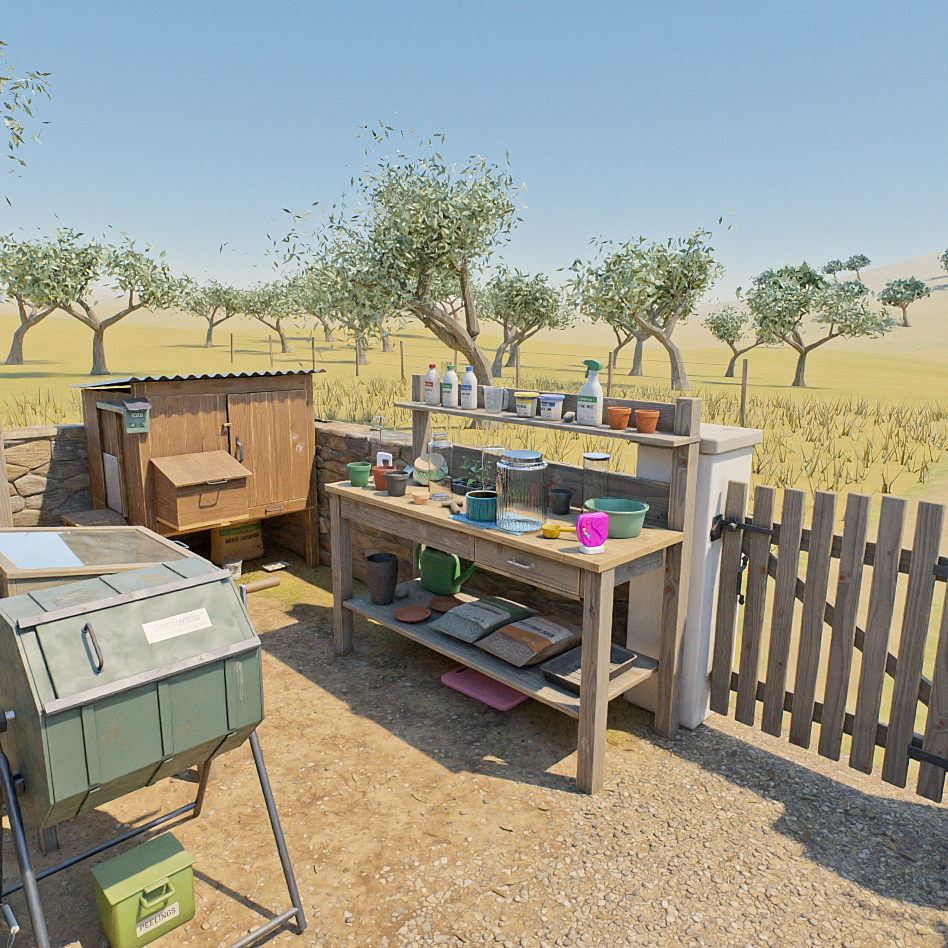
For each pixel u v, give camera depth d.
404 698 3.200
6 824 2.379
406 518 3.105
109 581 1.825
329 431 4.658
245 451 4.373
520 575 2.666
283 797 2.526
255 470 4.438
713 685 2.960
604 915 2.031
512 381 20.637
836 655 2.590
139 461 3.980
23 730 1.627
